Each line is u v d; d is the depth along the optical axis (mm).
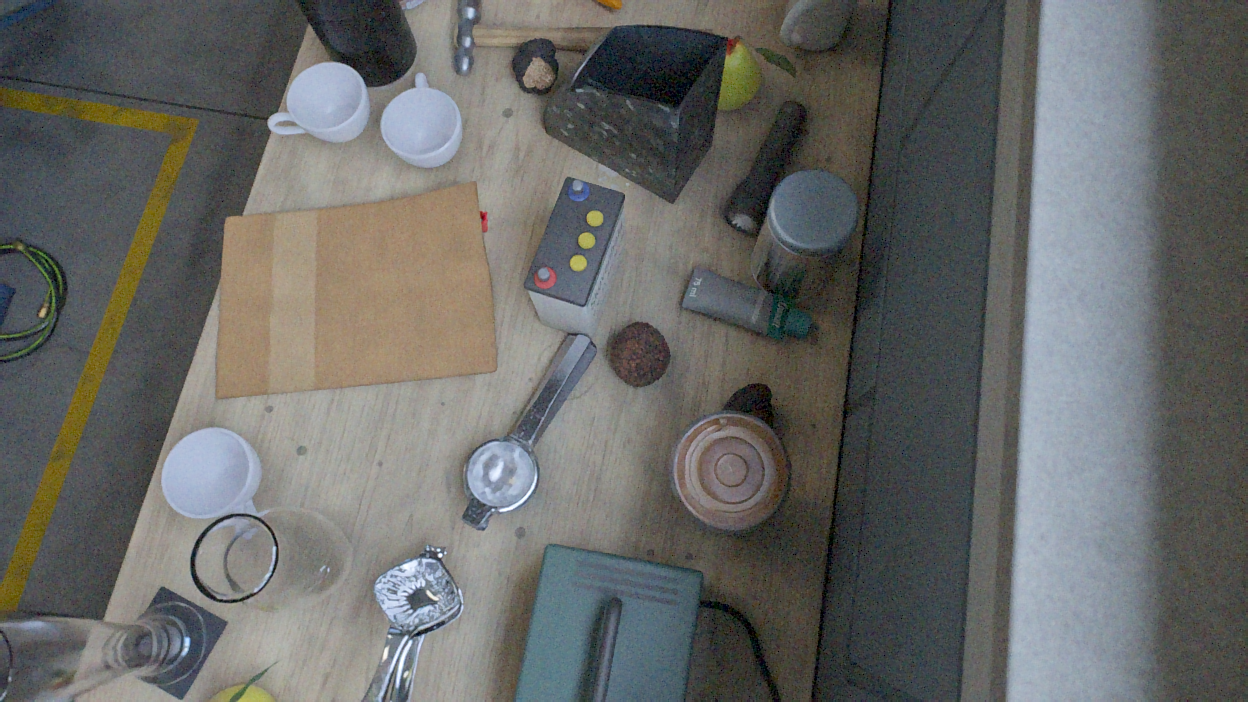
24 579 1655
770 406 807
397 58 911
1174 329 368
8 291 1807
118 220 1878
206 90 1974
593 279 745
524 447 788
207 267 1845
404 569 745
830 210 742
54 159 1922
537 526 803
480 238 855
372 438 828
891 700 549
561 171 912
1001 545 355
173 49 2006
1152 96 402
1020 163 408
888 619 580
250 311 861
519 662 768
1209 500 347
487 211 899
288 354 848
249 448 768
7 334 1802
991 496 436
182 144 1932
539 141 923
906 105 801
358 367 844
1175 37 411
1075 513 345
